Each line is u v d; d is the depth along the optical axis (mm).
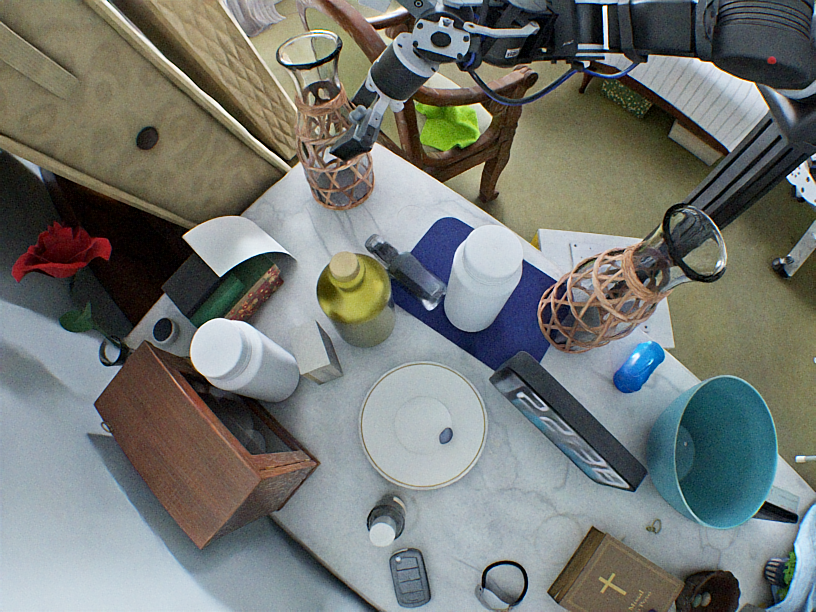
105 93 268
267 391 390
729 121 1272
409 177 581
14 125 204
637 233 1495
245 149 496
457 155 1105
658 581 350
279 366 393
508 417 463
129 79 282
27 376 243
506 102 420
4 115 190
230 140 463
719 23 241
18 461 170
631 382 435
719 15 238
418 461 436
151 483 249
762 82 258
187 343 487
